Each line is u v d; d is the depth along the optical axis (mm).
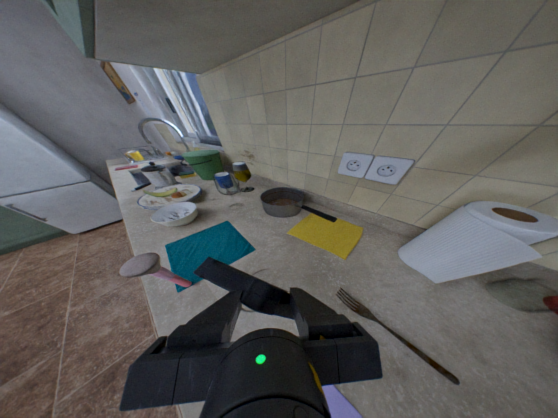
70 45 1290
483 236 210
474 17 180
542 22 159
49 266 1269
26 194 1226
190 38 316
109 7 223
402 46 227
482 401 183
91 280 1145
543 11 156
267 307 148
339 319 106
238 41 335
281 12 246
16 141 1069
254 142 620
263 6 232
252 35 312
